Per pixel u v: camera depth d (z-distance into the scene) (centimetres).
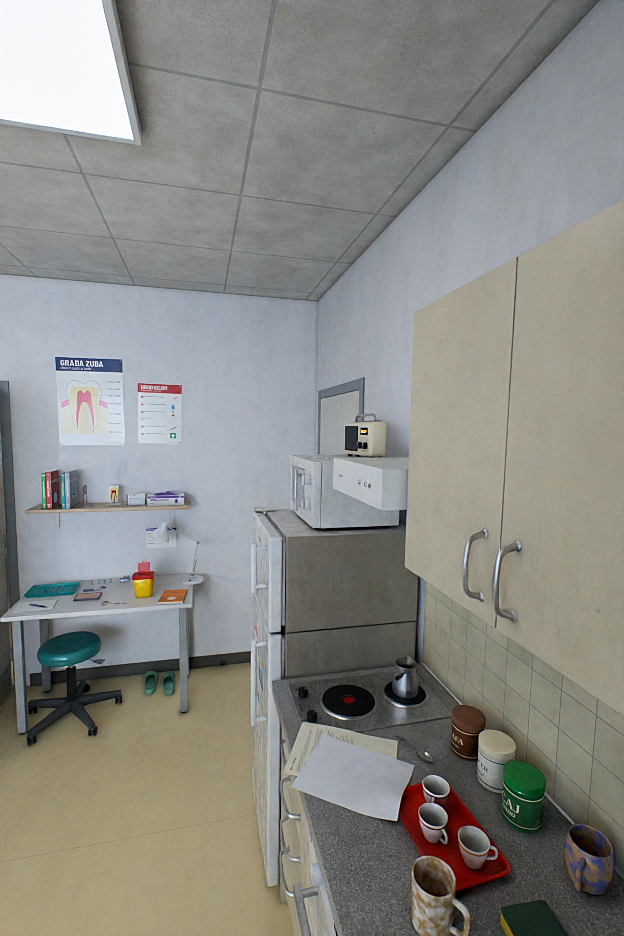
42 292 292.6
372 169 164.4
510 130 127.5
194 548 332.5
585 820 103.2
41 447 301.5
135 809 214.7
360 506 172.9
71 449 306.1
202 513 331.4
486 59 115.0
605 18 97.6
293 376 337.4
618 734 94.9
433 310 105.4
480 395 88.0
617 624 59.4
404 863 96.2
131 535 321.0
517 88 124.5
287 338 333.5
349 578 169.9
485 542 86.8
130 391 311.3
